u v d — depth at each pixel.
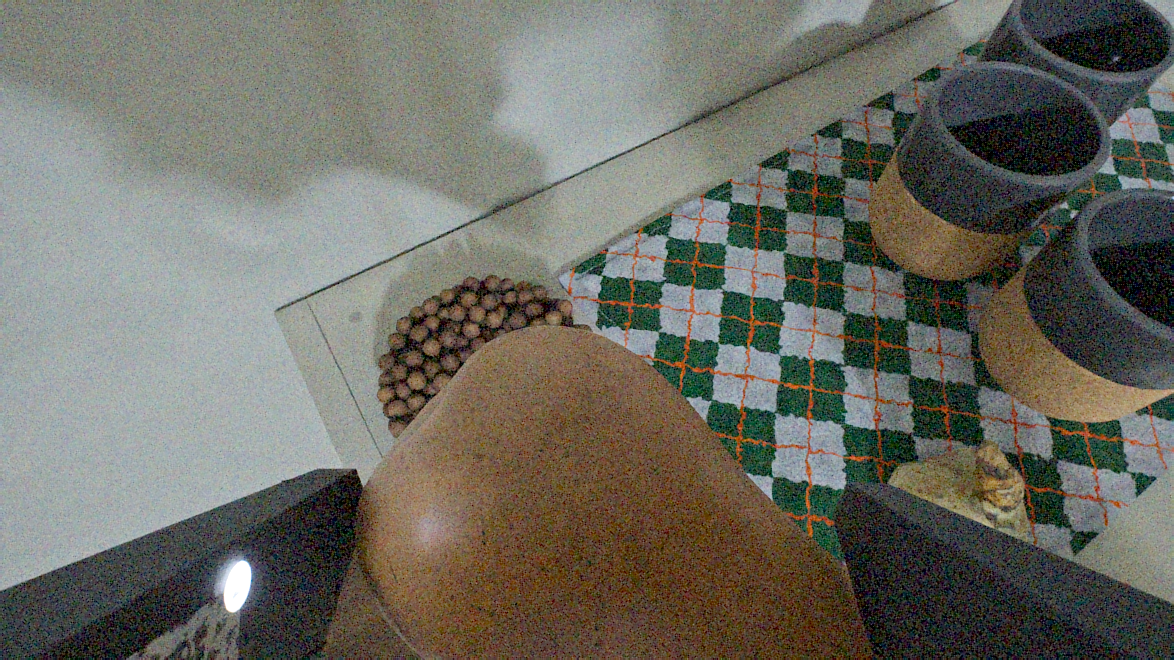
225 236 0.303
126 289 0.296
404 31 0.272
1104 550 0.298
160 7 0.219
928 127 0.309
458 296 0.339
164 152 0.257
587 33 0.327
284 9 0.240
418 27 0.274
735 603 0.091
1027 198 0.296
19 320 0.280
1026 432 0.321
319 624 0.096
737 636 0.091
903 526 0.088
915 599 0.085
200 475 0.440
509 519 0.083
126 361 0.329
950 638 0.076
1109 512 0.303
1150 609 0.061
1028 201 0.297
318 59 0.262
